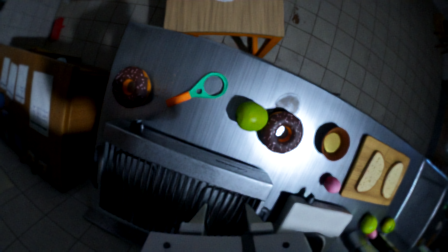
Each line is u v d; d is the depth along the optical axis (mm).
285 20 1197
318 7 1162
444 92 1234
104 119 441
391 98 1290
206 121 441
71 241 336
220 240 133
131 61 412
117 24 1197
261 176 405
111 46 1236
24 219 269
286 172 465
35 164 455
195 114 438
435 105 1279
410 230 678
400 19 1113
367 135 429
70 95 423
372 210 498
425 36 1112
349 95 1298
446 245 561
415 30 1115
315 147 452
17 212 265
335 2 1141
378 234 491
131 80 396
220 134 447
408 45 1167
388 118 1328
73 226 388
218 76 413
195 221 164
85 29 1191
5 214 217
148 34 399
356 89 1287
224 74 420
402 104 1297
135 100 393
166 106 434
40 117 419
